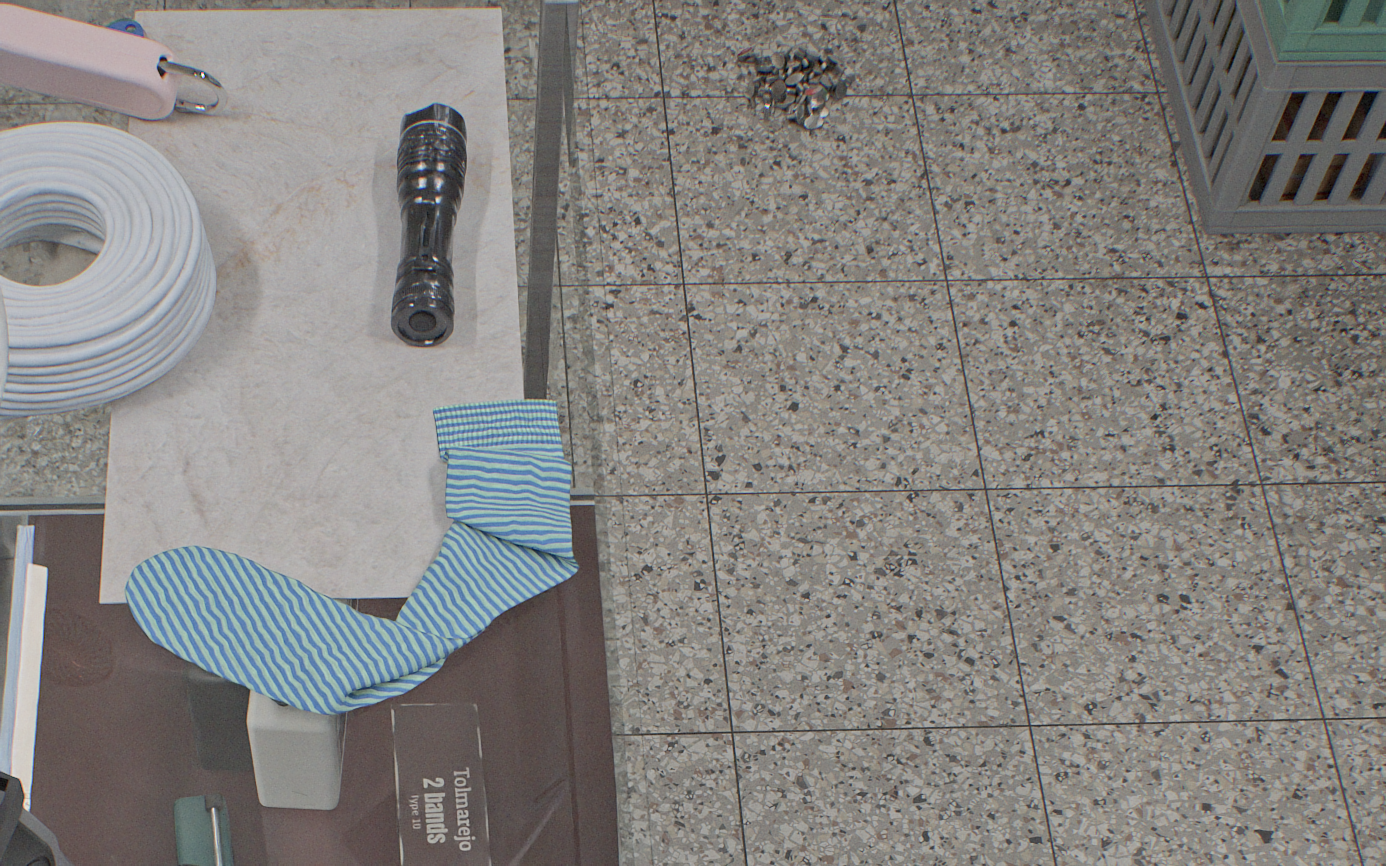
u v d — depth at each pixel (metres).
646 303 2.430
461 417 1.114
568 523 1.069
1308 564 2.276
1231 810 2.127
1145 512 2.304
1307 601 2.253
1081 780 2.140
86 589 1.659
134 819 1.562
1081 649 2.216
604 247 2.470
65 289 1.082
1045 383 2.388
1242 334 2.430
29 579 1.663
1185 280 2.468
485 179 1.200
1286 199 2.512
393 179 1.198
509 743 1.602
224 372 1.128
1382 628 2.238
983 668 2.202
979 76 2.622
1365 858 2.105
